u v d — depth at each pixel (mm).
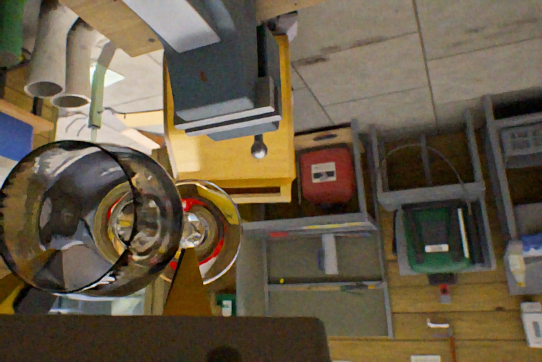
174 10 412
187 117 490
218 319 96
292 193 3770
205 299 133
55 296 168
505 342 2867
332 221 2982
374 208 3410
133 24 594
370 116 3094
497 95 2804
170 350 89
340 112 3034
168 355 88
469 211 2929
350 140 3326
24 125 2029
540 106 2944
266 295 3579
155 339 92
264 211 3787
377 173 3091
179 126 508
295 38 2242
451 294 3077
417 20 2111
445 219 2983
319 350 86
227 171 1920
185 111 479
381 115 3080
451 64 2470
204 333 93
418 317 3124
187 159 1889
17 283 149
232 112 478
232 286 3771
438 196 2957
